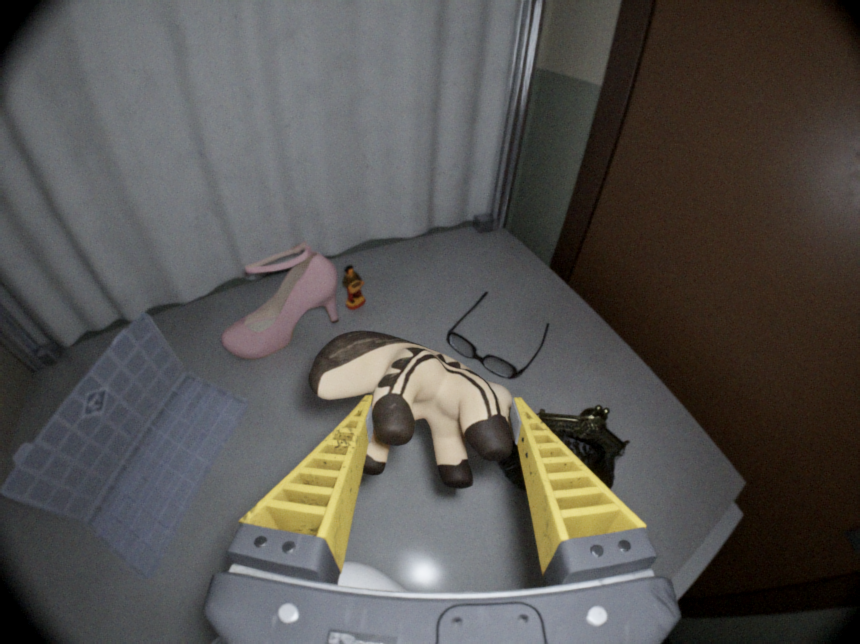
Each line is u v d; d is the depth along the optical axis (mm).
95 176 360
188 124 406
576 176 714
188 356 502
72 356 460
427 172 687
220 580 71
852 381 277
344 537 111
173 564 279
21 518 240
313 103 481
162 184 431
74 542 252
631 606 65
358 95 523
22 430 331
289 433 433
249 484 374
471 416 172
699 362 545
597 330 613
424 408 208
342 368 191
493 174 749
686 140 441
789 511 377
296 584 74
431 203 764
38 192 311
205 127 414
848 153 222
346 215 681
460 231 818
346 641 59
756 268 400
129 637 200
